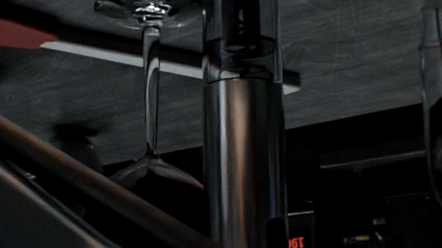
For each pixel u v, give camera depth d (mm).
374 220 2539
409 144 2434
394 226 2437
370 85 842
